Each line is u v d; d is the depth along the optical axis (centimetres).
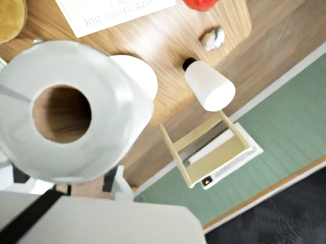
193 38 41.9
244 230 172.7
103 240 8.6
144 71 42.0
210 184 200.8
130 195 12.5
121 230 9.3
